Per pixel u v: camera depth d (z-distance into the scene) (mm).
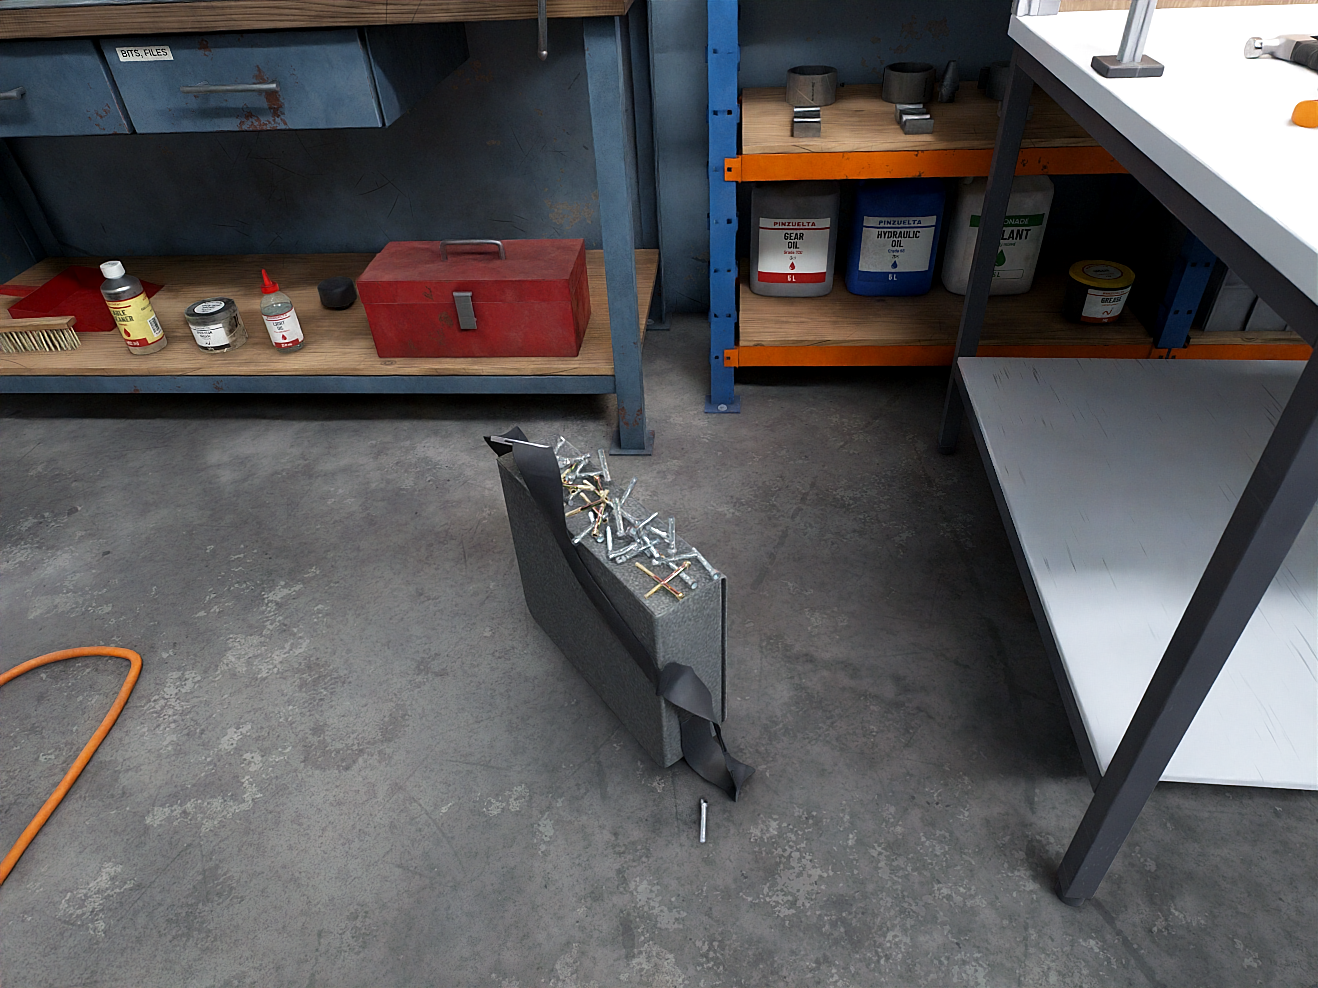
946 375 1952
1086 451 1319
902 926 985
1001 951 958
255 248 2246
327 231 2200
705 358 2066
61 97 1395
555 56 1898
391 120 1412
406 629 1395
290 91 1362
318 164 2092
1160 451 1311
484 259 1679
